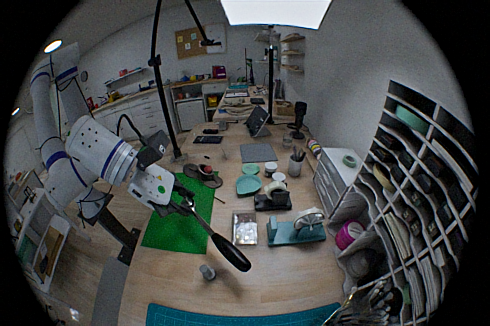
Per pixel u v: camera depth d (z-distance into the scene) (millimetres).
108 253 989
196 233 412
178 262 346
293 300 265
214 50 2086
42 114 164
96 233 1125
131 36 1646
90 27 744
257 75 2409
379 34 178
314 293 269
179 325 220
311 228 338
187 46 1996
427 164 98
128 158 269
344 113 489
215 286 303
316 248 358
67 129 1920
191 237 402
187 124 2568
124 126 2386
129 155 273
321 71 591
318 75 632
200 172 542
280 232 394
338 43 385
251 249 374
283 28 957
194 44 1984
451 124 60
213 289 297
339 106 514
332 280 284
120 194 1558
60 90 266
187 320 232
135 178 285
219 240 313
